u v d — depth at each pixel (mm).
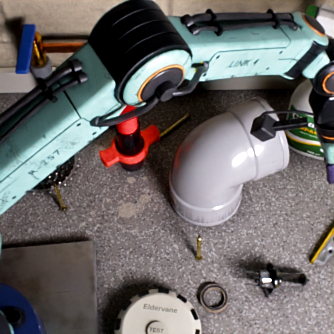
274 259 855
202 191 815
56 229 890
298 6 882
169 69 452
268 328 803
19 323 751
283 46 569
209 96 1012
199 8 886
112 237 880
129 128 847
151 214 898
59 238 882
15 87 1015
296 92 864
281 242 868
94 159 952
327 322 805
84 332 791
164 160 948
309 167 933
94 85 454
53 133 461
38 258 848
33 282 829
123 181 930
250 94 1012
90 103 455
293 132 910
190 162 810
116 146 903
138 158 898
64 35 935
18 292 775
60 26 919
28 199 918
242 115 803
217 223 881
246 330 803
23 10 892
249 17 548
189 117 983
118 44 447
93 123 474
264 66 580
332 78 631
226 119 808
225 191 818
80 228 889
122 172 938
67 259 846
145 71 443
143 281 843
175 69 456
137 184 926
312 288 831
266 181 922
